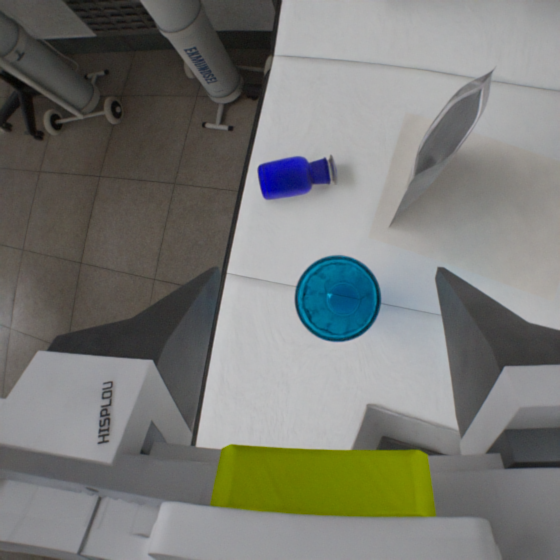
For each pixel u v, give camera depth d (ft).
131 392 0.266
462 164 1.653
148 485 0.214
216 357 1.858
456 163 1.659
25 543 0.213
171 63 4.821
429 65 1.690
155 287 4.683
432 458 0.256
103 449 0.230
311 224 1.791
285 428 1.772
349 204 1.758
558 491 0.212
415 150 1.702
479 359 0.302
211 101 4.655
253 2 3.667
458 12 1.598
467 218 1.640
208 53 3.487
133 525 0.221
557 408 0.225
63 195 5.085
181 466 0.224
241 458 0.183
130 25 4.276
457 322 0.364
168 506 0.172
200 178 4.625
